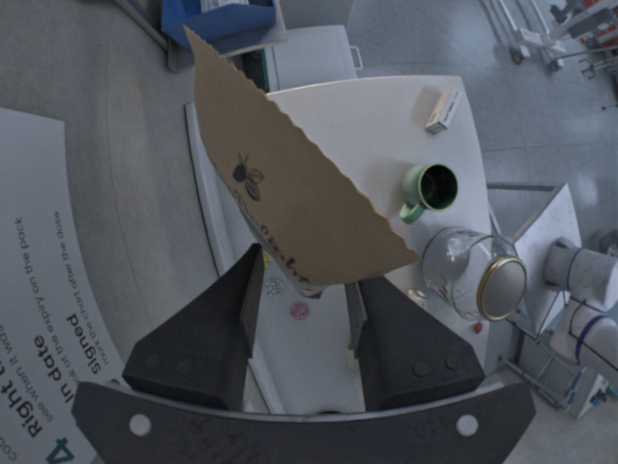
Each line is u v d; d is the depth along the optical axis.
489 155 1.395
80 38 0.136
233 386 0.064
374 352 0.069
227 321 0.075
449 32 1.261
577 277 0.505
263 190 0.059
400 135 0.503
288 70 0.825
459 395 0.058
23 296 0.086
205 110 0.065
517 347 1.621
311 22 0.943
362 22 1.255
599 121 1.347
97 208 0.184
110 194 0.206
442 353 0.063
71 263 0.137
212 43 0.344
